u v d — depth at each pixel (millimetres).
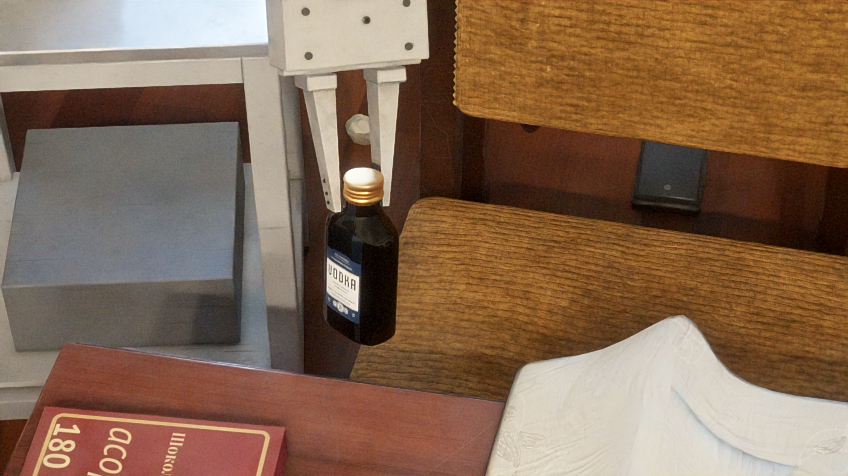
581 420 1162
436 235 1744
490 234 1739
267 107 1801
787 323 1658
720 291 1683
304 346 2304
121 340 2088
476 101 1714
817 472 1156
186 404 1226
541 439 1169
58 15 1784
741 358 1630
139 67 1764
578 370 1208
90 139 2201
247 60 1762
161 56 1754
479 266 1702
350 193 1472
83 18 1780
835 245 2084
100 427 1170
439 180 1790
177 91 2667
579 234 1740
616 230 1748
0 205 2271
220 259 2052
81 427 1170
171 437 1163
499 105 1709
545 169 2537
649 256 1718
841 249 2086
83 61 1754
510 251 1719
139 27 1769
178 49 1750
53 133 2210
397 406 1223
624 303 1672
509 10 1637
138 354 1259
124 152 2184
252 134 1822
